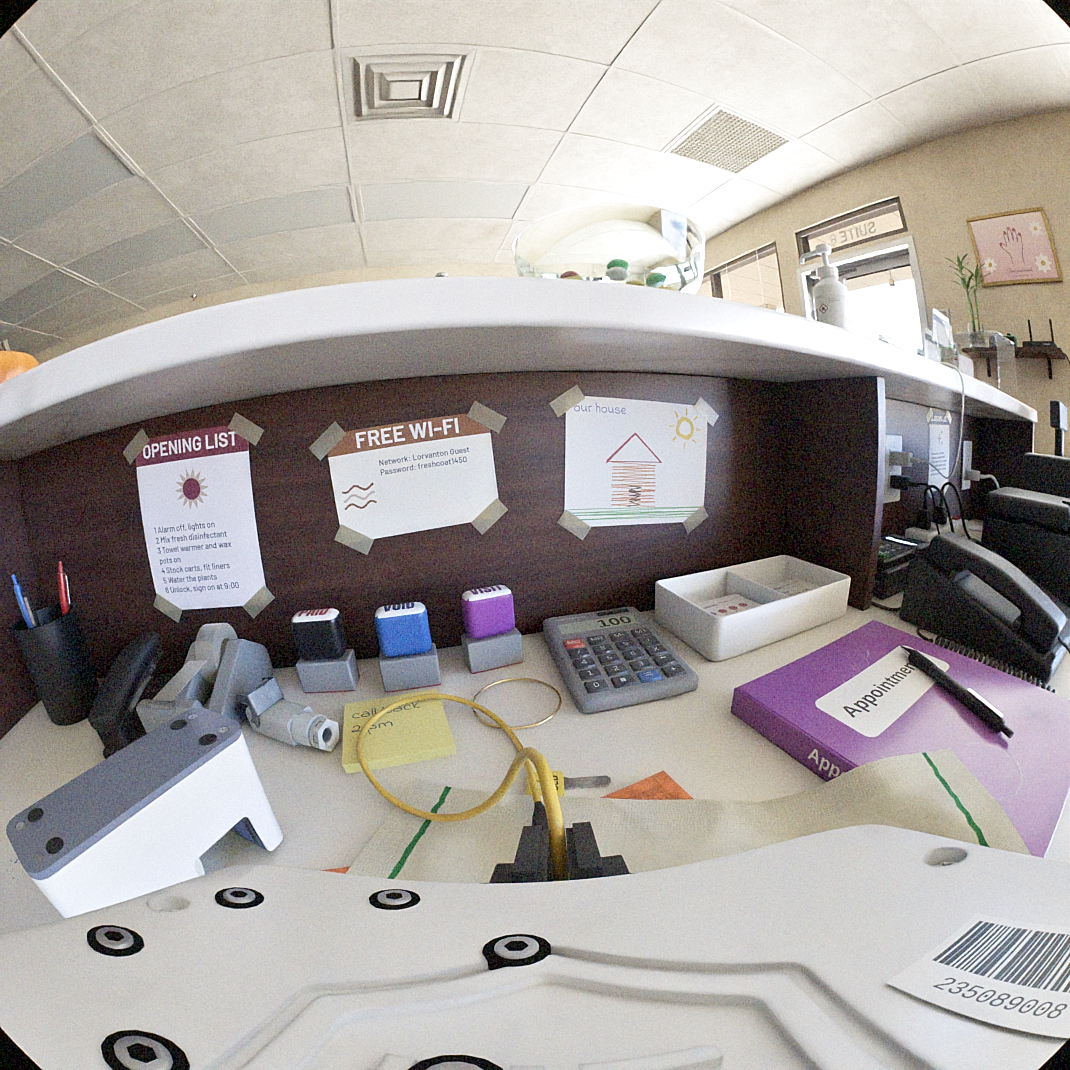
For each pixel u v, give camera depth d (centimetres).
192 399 27.3
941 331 47.5
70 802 8.4
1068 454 97.7
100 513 29.6
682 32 94.2
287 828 19.1
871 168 155.9
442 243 326.4
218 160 137.6
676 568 49.2
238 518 34.7
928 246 145.0
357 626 40.0
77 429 23.5
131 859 8.9
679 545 48.7
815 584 45.3
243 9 48.4
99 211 120.6
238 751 16.4
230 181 161.2
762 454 50.0
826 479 45.0
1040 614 20.9
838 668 28.2
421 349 26.2
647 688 31.4
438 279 20.6
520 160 209.4
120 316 271.0
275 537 36.2
